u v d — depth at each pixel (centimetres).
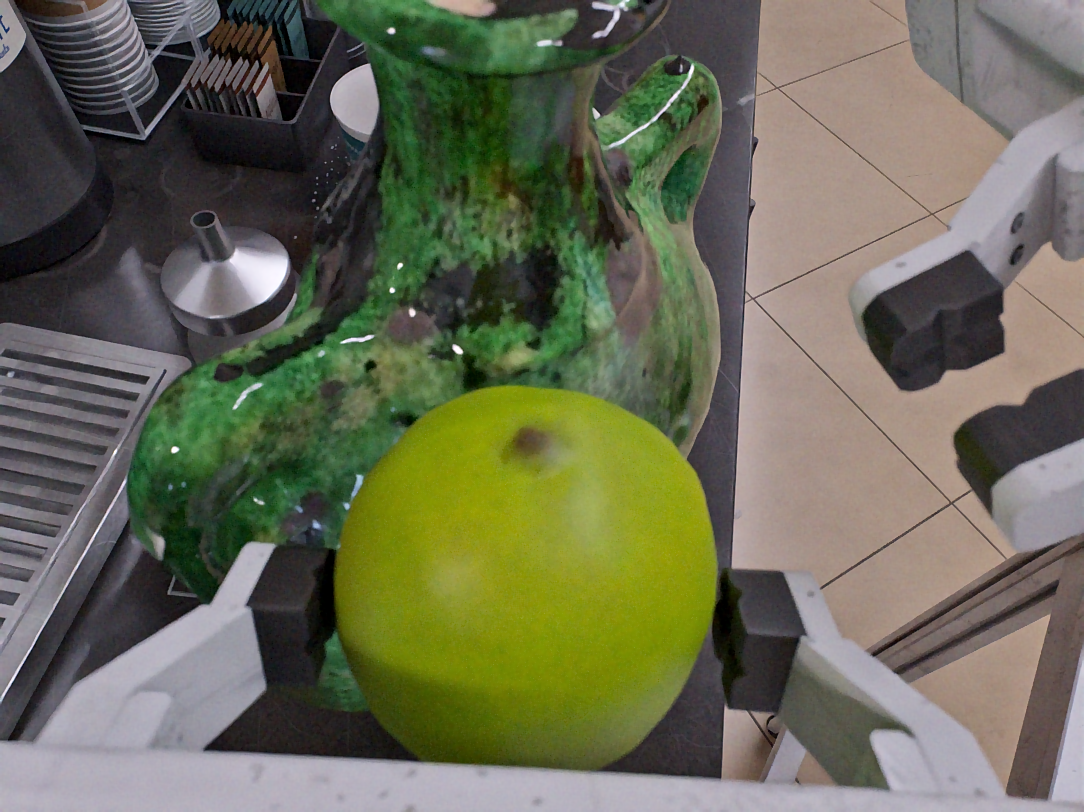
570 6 11.6
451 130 13.6
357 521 11.7
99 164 52.4
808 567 137.5
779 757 106.7
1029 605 64.8
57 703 35.9
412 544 10.5
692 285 23.2
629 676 10.6
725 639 12.8
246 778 8.1
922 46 16.7
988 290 11.2
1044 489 9.4
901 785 9.1
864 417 156.3
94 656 37.2
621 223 17.4
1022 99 15.2
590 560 10.1
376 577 10.9
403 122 14.1
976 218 11.9
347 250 16.5
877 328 12.0
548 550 10.1
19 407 41.8
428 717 10.9
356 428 16.8
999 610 67.4
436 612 10.2
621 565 10.3
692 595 11.2
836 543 140.4
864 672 10.7
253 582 11.9
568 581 10.1
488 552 10.1
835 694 10.9
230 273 35.8
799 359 164.0
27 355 45.7
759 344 165.8
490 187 14.6
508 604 10.0
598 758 11.7
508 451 10.8
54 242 49.6
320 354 15.3
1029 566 62.7
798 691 11.6
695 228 55.8
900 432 154.7
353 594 11.3
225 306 35.6
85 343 44.6
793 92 218.0
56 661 37.0
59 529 38.0
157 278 50.7
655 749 36.0
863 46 232.7
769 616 11.7
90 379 43.0
